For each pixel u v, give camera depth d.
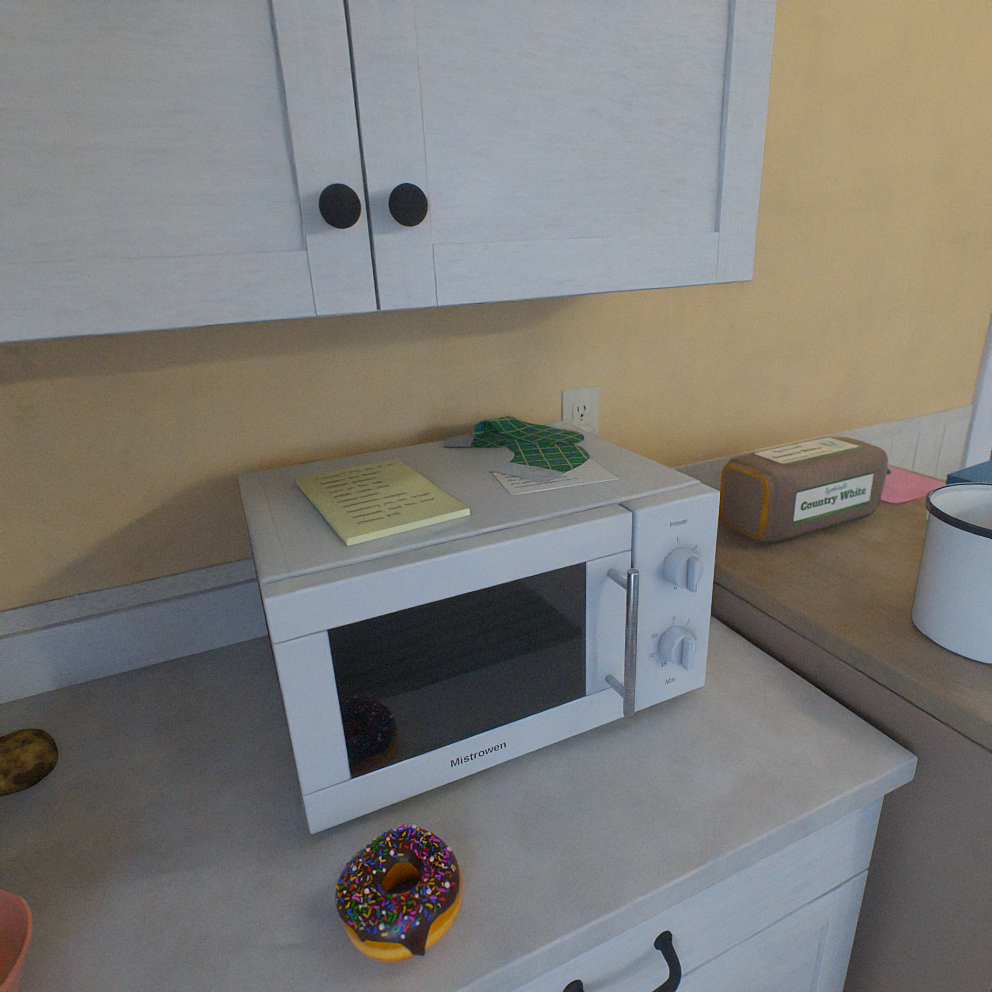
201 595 0.896
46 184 0.473
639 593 0.688
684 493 0.691
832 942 0.783
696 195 0.704
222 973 0.507
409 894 0.513
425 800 0.658
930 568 0.751
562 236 0.653
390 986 0.493
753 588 0.900
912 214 1.271
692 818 0.623
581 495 0.693
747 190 0.720
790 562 0.958
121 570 0.862
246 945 0.527
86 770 0.717
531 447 0.855
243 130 0.514
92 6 0.454
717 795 0.648
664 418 1.167
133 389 0.804
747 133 0.697
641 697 0.740
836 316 1.268
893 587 0.879
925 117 1.209
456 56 0.562
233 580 0.921
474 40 0.564
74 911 0.561
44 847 0.624
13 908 0.509
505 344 0.994
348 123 0.536
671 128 0.667
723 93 0.680
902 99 1.173
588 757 0.703
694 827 0.614
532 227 0.637
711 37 0.655
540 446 0.857
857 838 0.728
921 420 1.468
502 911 0.545
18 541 0.802
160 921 0.550
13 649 0.818
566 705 0.694
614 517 0.643
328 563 0.568
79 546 0.832
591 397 1.083
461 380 0.982
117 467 0.823
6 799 0.683
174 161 0.501
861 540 1.015
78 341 0.765
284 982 0.499
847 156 1.160
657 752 0.705
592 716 0.716
